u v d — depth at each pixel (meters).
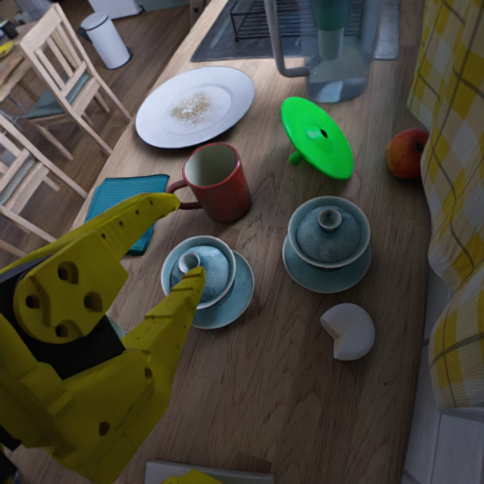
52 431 0.061
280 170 0.467
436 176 0.168
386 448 0.297
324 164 0.390
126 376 0.075
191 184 0.368
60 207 1.895
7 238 1.918
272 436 0.327
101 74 2.525
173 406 0.364
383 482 0.284
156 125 0.564
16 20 3.489
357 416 0.316
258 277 0.406
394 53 0.523
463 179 0.141
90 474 0.070
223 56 0.629
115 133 2.071
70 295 0.064
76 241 0.069
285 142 0.488
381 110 0.475
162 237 0.466
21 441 0.062
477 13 0.100
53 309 0.060
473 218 0.122
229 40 0.664
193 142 0.507
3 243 1.629
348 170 0.421
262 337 0.374
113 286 0.077
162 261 0.449
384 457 0.294
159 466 0.322
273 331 0.374
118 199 0.508
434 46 0.174
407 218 0.392
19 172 1.427
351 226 0.316
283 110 0.373
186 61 0.661
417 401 0.295
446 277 0.158
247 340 0.377
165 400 0.098
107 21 2.164
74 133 2.215
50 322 0.059
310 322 0.369
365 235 0.317
